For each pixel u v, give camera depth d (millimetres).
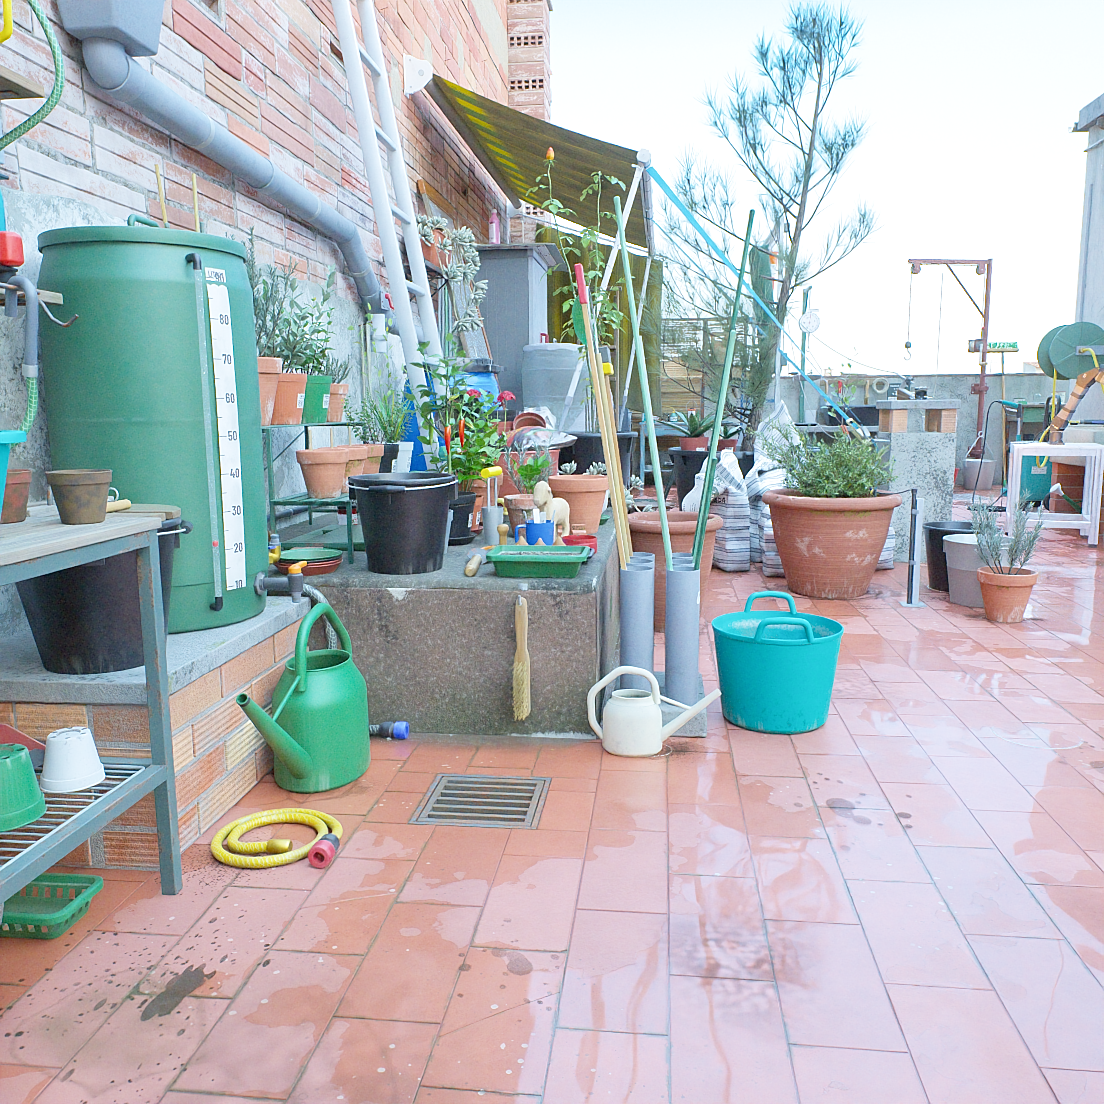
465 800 1903
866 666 2839
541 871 1606
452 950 1375
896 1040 1174
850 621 3426
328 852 1617
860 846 1687
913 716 2383
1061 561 4667
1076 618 3444
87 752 1423
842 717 2380
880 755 2122
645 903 1500
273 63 3133
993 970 1317
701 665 2864
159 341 1787
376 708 2293
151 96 2217
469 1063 1139
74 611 1574
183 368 1814
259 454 2013
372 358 4214
